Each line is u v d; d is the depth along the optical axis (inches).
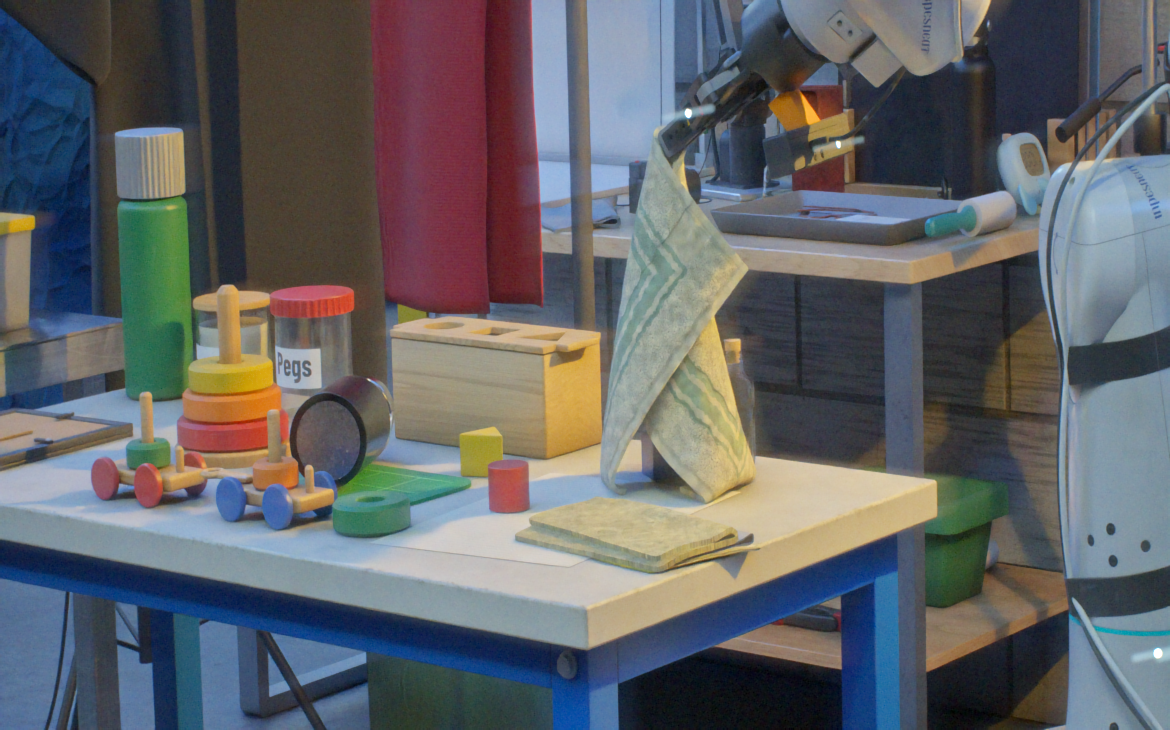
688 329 113.65
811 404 230.09
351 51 158.67
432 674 149.37
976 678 223.71
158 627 140.03
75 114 159.96
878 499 113.53
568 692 103.03
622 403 114.54
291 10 155.42
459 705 148.02
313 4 156.60
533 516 110.30
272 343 155.63
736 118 216.64
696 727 223.43
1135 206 98.18
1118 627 99.88
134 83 148.17
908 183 213.98
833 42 109.61
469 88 143.12
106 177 147.47
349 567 107.07
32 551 119.24
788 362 230.92
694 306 113.71
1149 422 98.74
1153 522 99.14
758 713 226.14
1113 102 211.65
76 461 124.97
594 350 123.83
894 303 190.02
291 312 129.67
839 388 228.32
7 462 123.96
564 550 107.55
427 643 106.79
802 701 228.60
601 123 232.83
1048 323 216.59
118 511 116.17
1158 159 99.78
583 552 106.83
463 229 143.99
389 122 146.65
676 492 115.68
